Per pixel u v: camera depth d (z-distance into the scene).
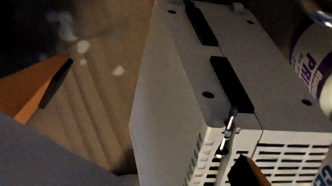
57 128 0.392
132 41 0.360
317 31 0.357
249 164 0.169
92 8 0.339
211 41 0.291
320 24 0.262
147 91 0.343
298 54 0.368
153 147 0.315
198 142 0.230
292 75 0.283
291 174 0.252
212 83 0.254
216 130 0.222
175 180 0.262
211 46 0.291
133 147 0.377
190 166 0.241
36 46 0.347
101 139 0.407
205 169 0.235
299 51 0.367
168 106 0.286
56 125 0.390
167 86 0.292
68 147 0.405
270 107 0.246
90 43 0.355
